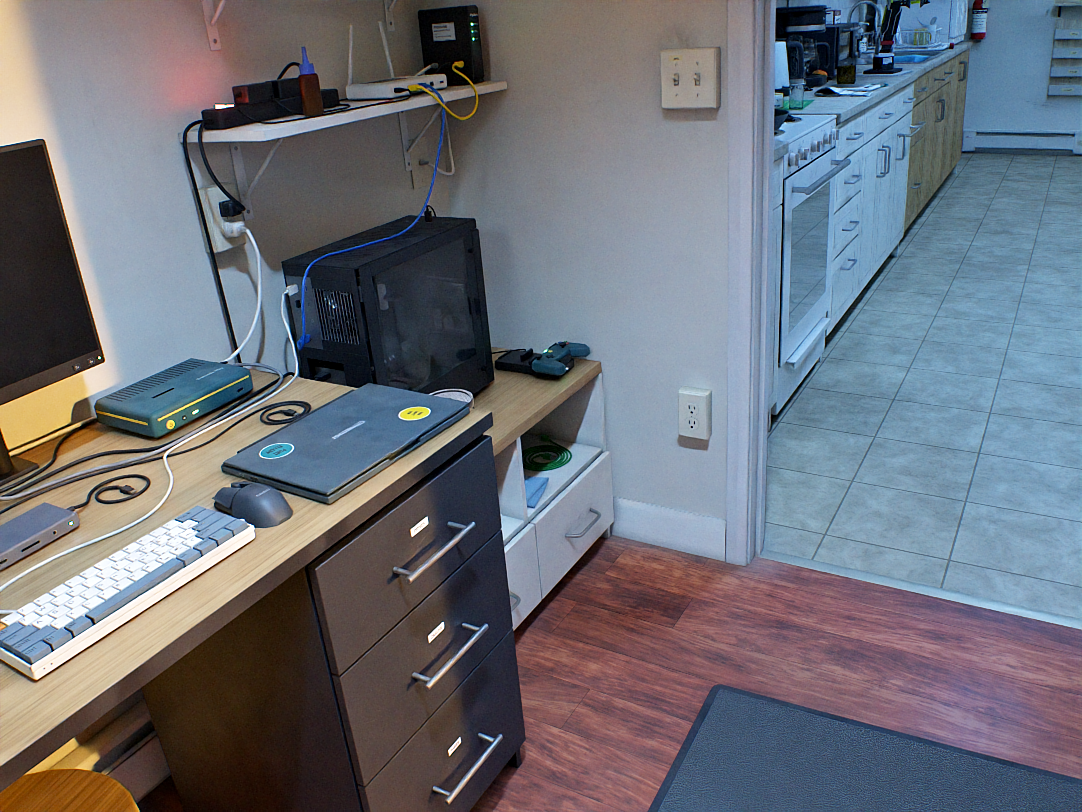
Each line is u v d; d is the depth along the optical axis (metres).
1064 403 2.889
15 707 0.833
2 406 1.350
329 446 1.264
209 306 1.665
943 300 3.903
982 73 6.882
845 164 2.916
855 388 3.128
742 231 1.885
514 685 1.579
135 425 1.378
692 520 2.245
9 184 1.133
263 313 1.782
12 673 0.880
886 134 3.787
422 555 1.281
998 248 4.581
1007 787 1.526
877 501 2.439
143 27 1.460
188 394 1.414
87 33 1.377
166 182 1.545
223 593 0.985
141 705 1.632
